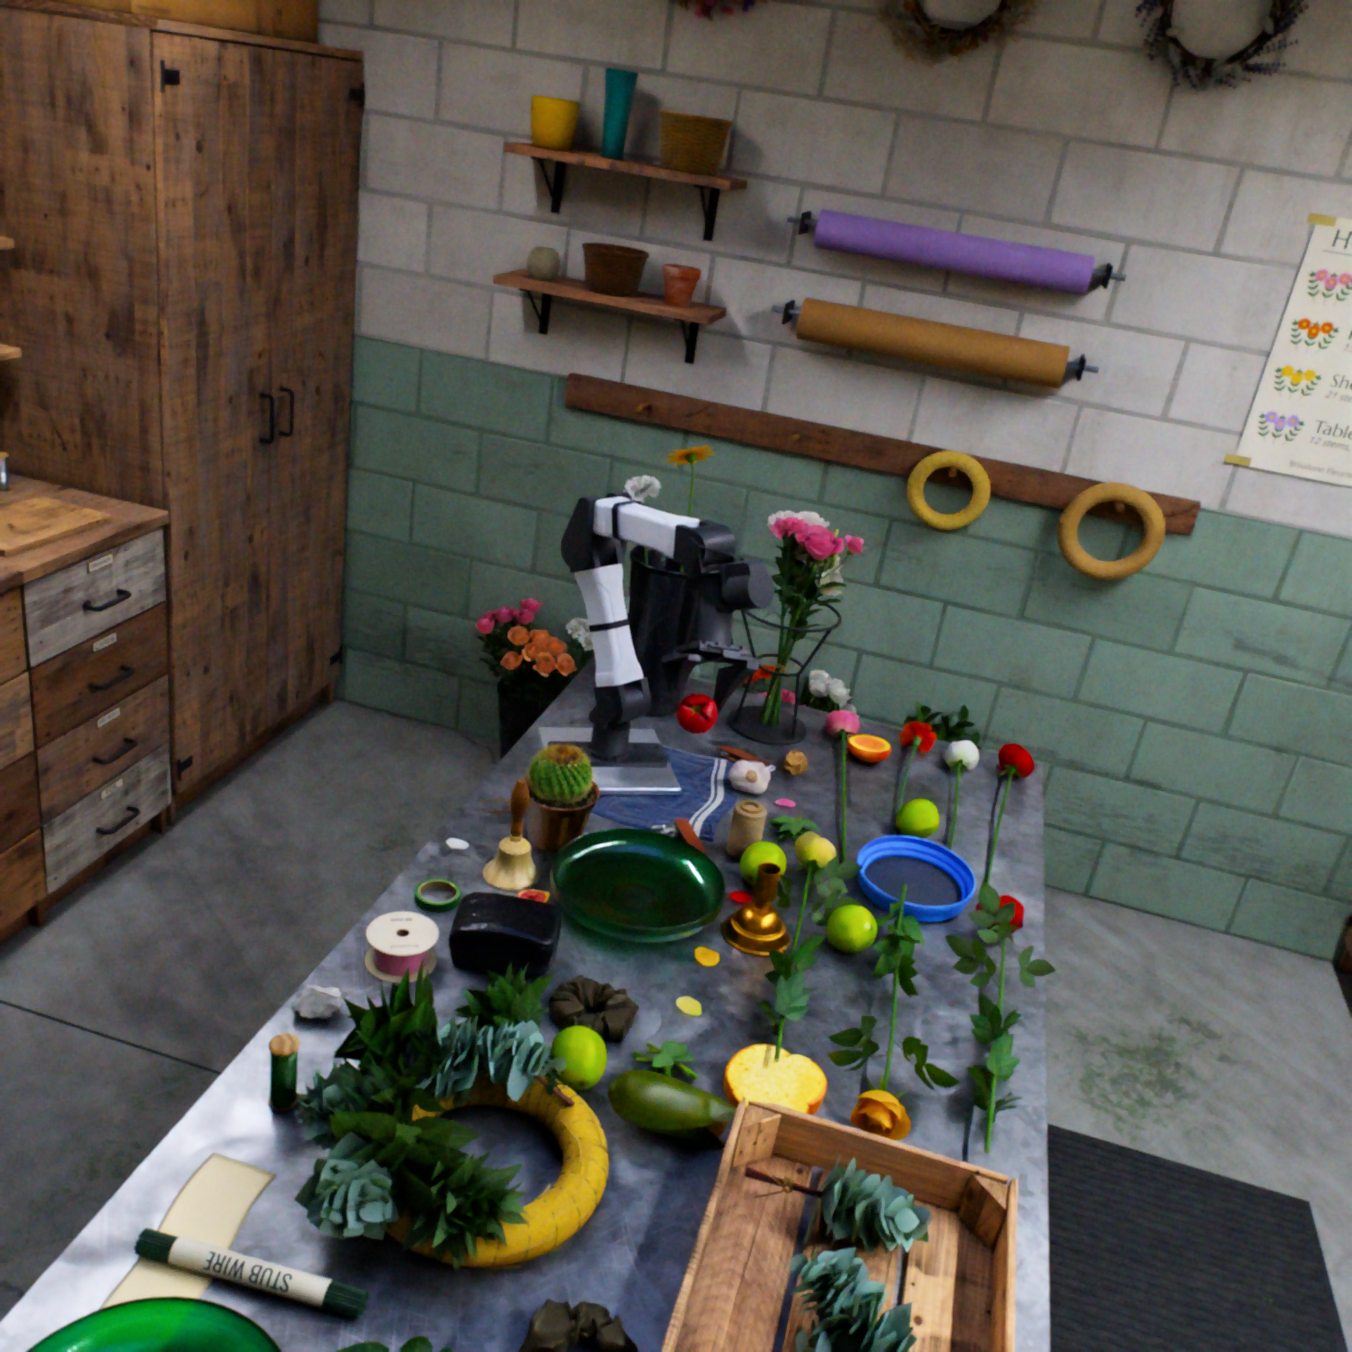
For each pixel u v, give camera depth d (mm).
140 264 2701
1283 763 3357
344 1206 1146
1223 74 2766
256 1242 1186
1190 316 3001
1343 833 3388
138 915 2965
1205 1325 2341
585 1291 1190
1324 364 2960
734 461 3434
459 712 3985
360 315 3557
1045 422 3182
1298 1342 2338
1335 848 3409
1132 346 3061
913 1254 1275
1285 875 3475
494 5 3144
